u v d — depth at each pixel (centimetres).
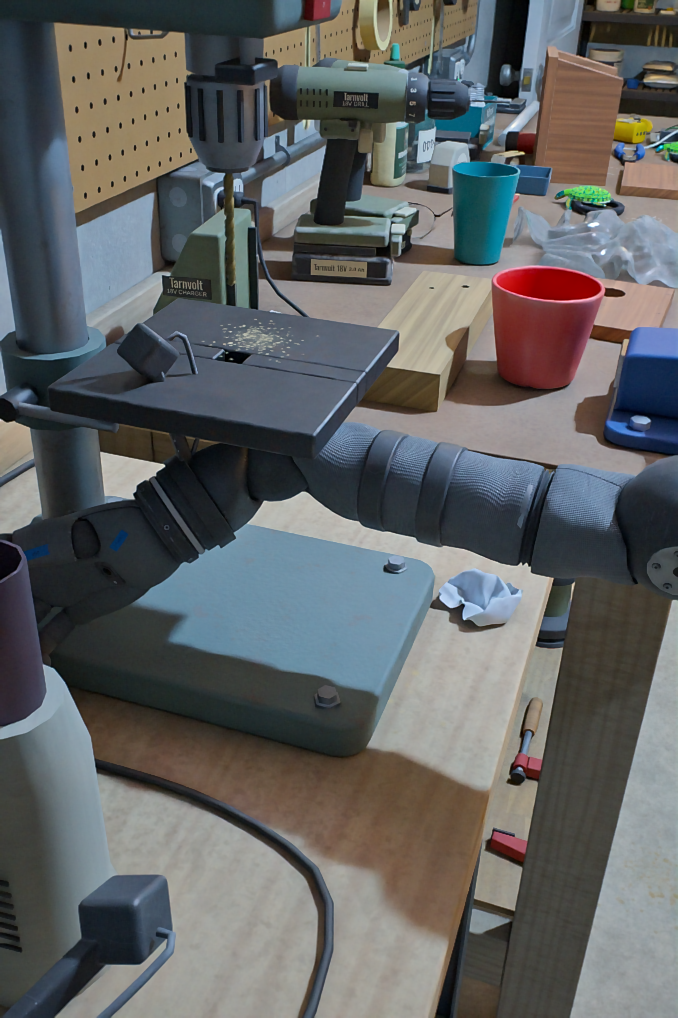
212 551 77.8
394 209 133.7
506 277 101.3
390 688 67.3
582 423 94.0
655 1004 142.0
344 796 60.5
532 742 151.2
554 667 166.4
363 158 133.2
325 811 59.4
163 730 64.8
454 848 57.4
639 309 116.8
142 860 56.1
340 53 155.5
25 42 55.8
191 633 69.0
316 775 61.9
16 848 43.6
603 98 168.8
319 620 70.6
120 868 55.6
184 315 68.7
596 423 94.1
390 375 95.0
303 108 117.9
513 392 99.7
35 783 42.6
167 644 67.9
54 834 44.2
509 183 128.9
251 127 54.5
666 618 94.0
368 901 54.2
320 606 72.0
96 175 97.4
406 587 74.4
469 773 62.4
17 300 63.6
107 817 58.6
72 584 64.3
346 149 120.8
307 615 71.1
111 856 56.2
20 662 41.2
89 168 96.0
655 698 196.9
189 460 61.9
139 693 66.0
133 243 111.3
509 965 125.0
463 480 58.3
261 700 63.4
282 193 150.2
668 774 179.7
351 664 66.6
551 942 120.5
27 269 62.1
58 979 32.9
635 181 172.2
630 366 90.7
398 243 124.0
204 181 112.2
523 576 81.0
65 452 68.7
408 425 92.7
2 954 47.1
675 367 89.4
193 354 62.9
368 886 55.0
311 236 124.4
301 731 62.8
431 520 58.8
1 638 40.1
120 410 57.1
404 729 65.5
